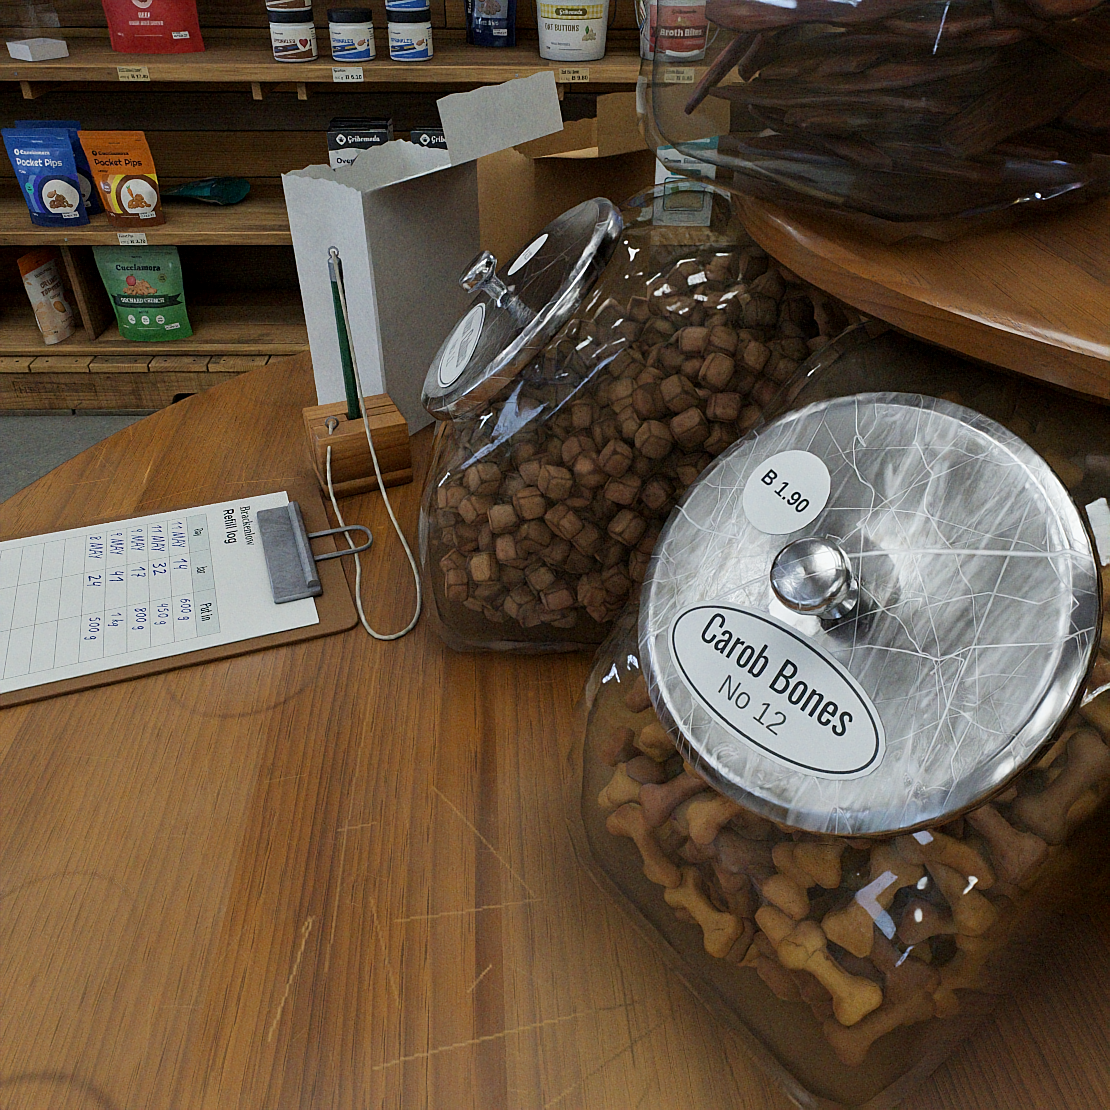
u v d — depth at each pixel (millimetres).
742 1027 353
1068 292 299
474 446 506
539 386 538
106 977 367
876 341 654
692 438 436
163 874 405
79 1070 339
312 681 501
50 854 412
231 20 2220
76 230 2124
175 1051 344
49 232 2113
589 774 451
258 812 432
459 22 2233
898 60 358
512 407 535
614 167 712
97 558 582
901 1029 353
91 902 394
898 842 282
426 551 597
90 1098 331
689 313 475
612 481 452
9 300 2527
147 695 492
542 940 381
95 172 2098
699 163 2099
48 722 476
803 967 300
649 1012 357
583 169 696
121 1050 345
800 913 306
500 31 2132
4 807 433
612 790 363
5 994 361
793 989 328
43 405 2315
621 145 616
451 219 672
